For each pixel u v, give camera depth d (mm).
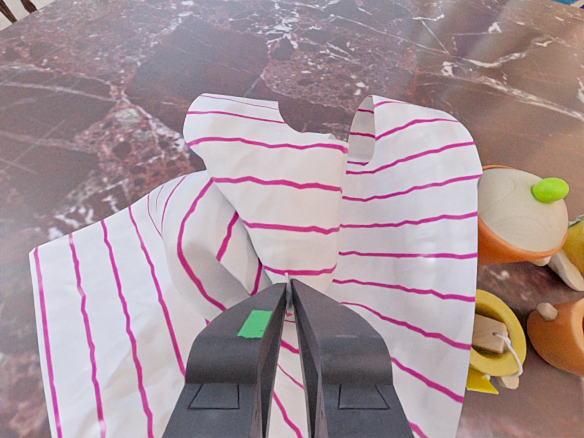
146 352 164
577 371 164
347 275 200
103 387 153
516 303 204
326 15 388
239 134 143
